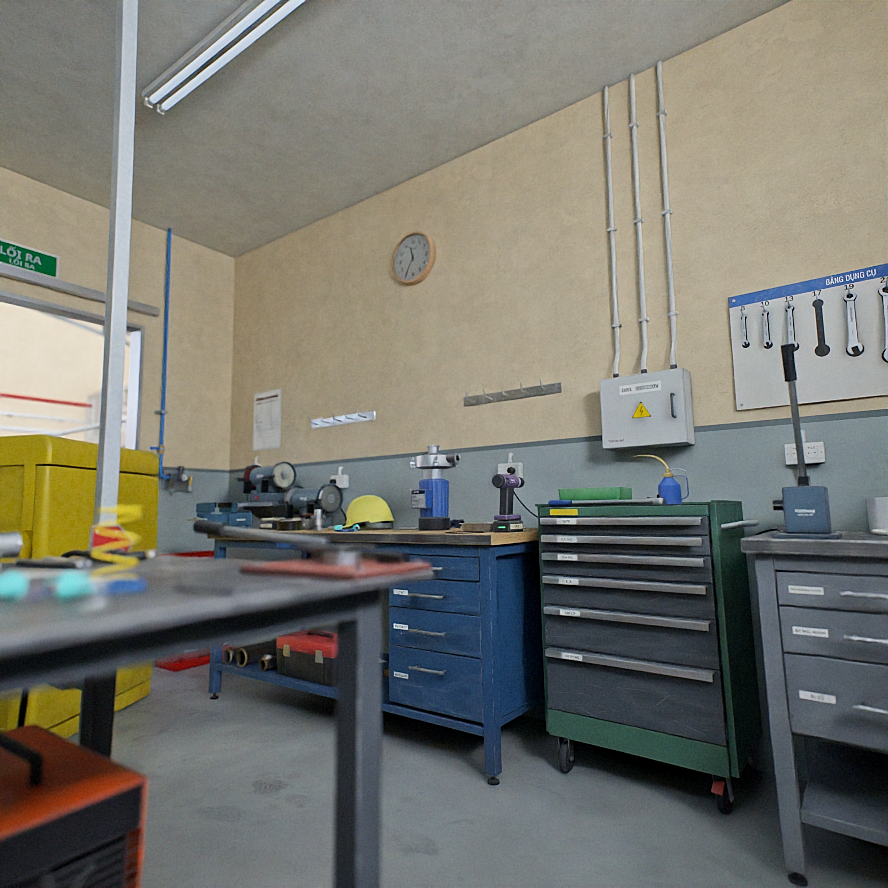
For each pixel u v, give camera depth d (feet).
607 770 7.081
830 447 6.940
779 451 7.241
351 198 12.035
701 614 6.153
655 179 8.484
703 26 7.994
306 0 7.477
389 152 10.536
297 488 11.730
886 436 6.646
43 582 2.901
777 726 5.142
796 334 7.215
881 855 5.425
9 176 11.045
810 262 7.239
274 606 2.492
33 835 2.736
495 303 9.940
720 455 7.628
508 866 5.228
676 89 8.430
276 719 8.983
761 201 7.629
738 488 7.470
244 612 2.374
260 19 7.613
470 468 9.937
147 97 8.990
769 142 7.643
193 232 13.416
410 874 5.135
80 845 2.880
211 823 6.048
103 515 5.042
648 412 7.838
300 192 11.796
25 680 1.774
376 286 11.685
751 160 7.749
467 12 7.675
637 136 8.708
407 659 7.603
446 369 10.441
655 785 6.703
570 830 5.789
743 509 7.416
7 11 7.676
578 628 6.928
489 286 10.046
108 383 5.170
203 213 12.584
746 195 7.742
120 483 9.743
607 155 8.883
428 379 10.668
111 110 9.444
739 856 5.375
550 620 7.147
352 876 2.759
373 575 2.753
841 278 7.000
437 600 7.403
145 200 12.068
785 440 7.214
